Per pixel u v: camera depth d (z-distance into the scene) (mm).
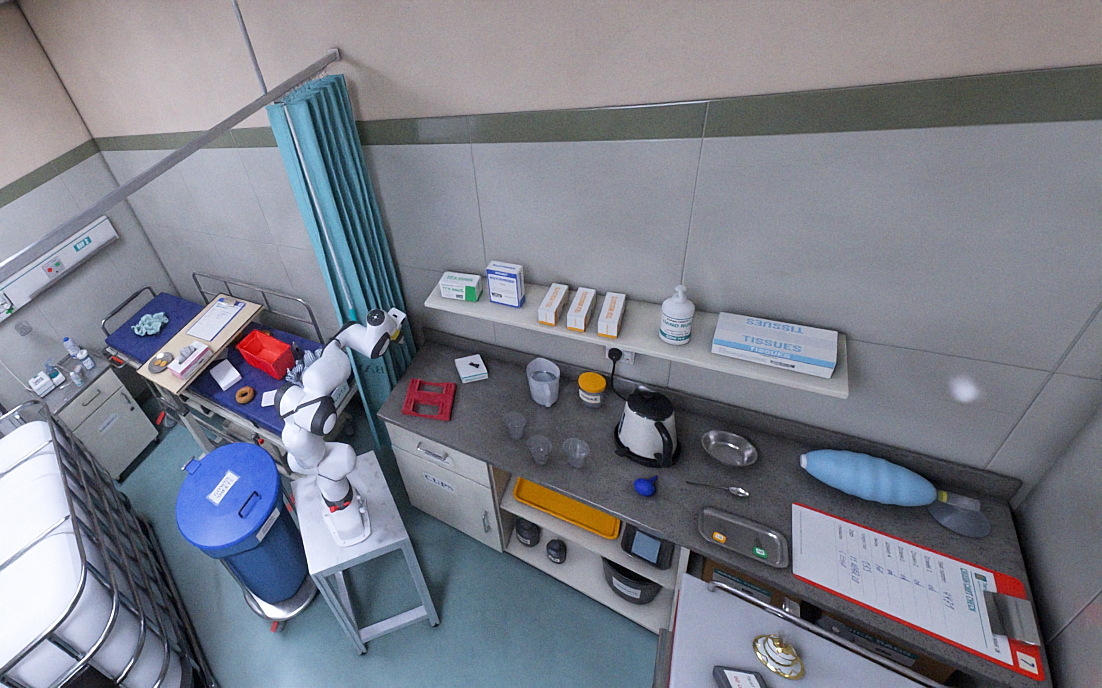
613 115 1341
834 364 1225
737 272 1392
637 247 1516
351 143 1790
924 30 977
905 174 1097
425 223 1983
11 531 1875
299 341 2778
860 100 1067
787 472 1519
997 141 1006
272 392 2505
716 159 1264
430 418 2041
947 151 1046
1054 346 1138
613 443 1728
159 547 2876
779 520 1433
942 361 1260
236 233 2936
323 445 1638
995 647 1168
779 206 1248
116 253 3612
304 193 1769
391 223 2100
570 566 2097
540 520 1946
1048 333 1130
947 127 1028
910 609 1241
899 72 1022
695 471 1585
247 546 1895
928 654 1197
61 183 3243
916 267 1178
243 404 2516
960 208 1085
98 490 2423
